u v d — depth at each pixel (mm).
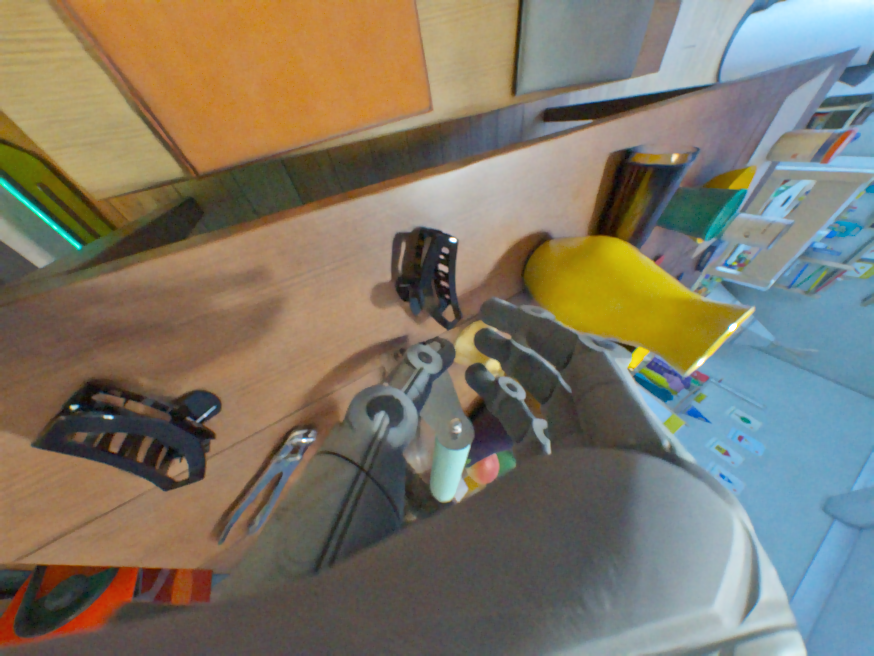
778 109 456
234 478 260
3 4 216
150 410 181
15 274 410
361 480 54
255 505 302
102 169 288
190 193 635
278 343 204
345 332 232
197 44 261
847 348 3084
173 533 258
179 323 162
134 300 144
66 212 487
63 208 485
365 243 196
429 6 356
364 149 776
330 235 180
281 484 287
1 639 548
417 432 310
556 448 72
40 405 148
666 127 314
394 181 197
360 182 820
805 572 2170
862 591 1861
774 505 2510
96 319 141
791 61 1262
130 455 168
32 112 248
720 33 1307
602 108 843
